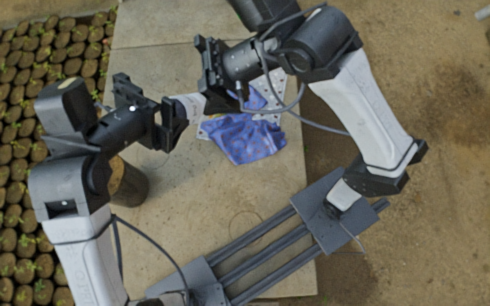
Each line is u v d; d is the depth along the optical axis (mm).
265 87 1016
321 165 1736
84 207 309
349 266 1569
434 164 1727
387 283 1541
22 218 1469
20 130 1617
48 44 1784
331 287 1541
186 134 974
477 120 1808
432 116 1816
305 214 858
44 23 1916
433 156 1742
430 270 1555
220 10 1123
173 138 474
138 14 1127
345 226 846
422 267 1561
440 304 1501
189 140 968
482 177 1698
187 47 1073
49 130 322
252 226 886
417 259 1575
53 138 321
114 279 361
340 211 722
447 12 2064
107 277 345
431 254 1580
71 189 304
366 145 414
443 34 2003
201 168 940
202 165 943
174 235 881
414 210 1650
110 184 743
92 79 1696
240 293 827
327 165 1734
